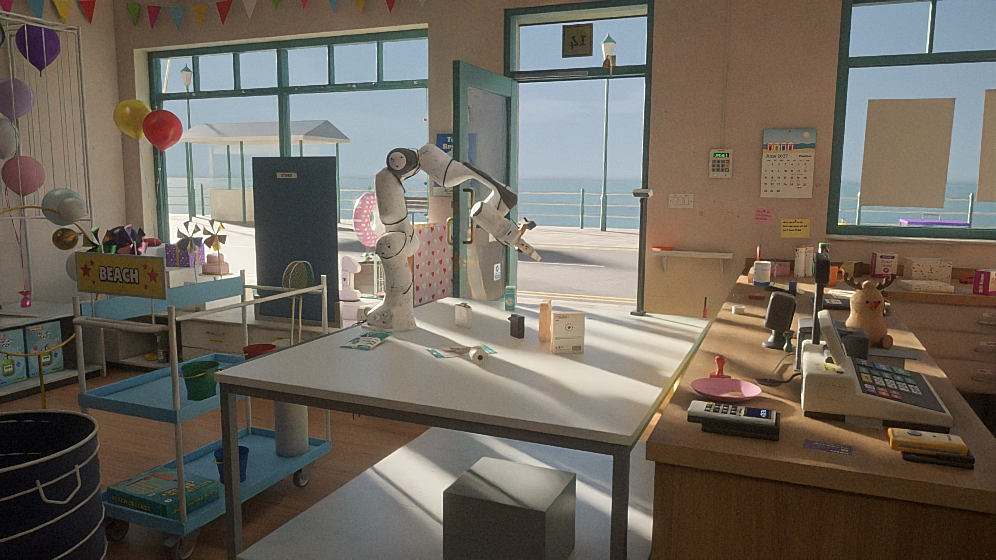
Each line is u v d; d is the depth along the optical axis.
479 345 2.557
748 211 4.105
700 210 4.207
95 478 2.242
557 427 1.745
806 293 3.207
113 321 2.560
